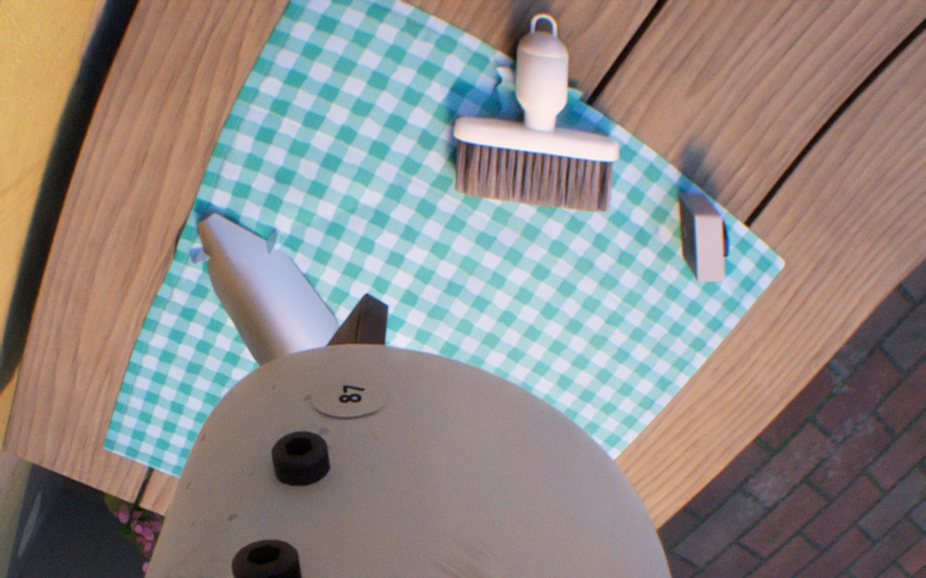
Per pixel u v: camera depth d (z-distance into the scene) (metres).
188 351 0.601
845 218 0.392
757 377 0.517
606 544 0.078
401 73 0.407
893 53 0.320
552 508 0.076
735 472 1.549
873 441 1.373
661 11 0.330
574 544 0.075
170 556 0.076
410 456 0.076
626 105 0.388
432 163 0.453
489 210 0.471
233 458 0.081
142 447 0.687
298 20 0.388
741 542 1.700
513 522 0.073
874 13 0.306
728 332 0.495
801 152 0.374
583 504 0.080
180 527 0.079
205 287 0.554
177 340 0.594
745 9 0.315
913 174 0.356
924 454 1.348
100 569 1.742
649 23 0.339
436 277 0.518
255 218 0.505
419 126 0.434
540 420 0.087
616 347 0.530
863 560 1.645
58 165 0.553
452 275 0.514
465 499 0.073
